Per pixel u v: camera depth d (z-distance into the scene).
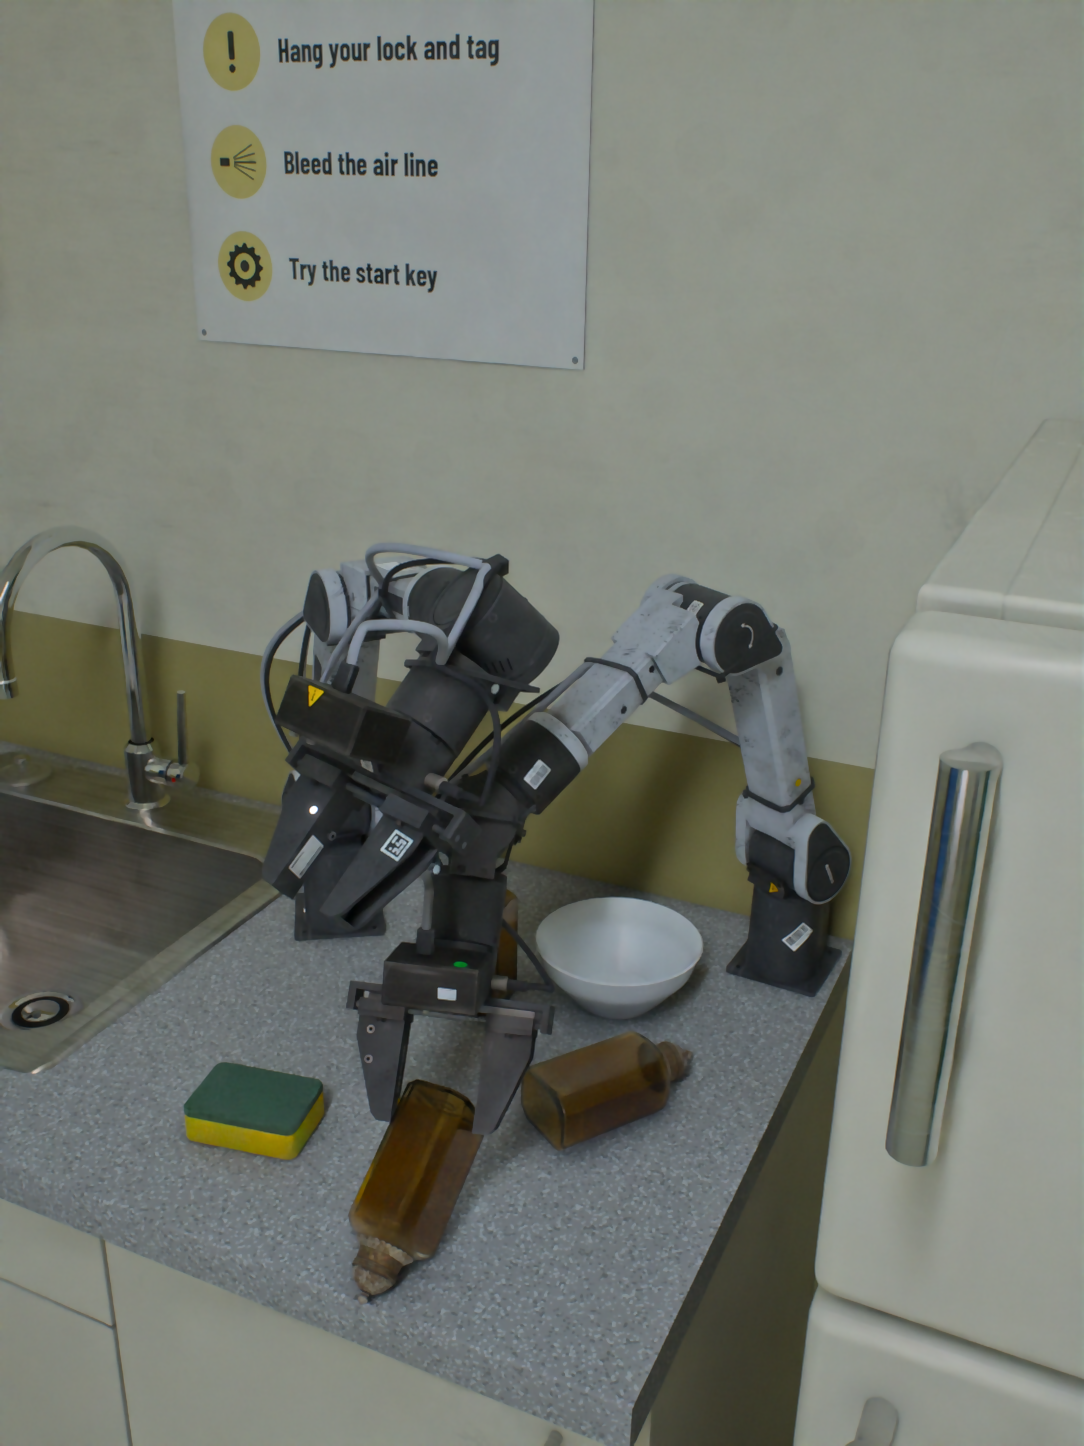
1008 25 1.036
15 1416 1.241
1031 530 0.713
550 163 1.220
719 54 1.131
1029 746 0.552
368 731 0.793
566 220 1.232
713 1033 1.210
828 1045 1.317
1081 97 1.032
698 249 1.193
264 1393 1.065
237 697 1.598
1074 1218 0.618
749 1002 1.257
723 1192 1.020
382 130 1.277
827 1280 0.691
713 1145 1.070
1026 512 0.752
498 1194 1.014
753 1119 1.100
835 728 1.292
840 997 1.334
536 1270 0.944
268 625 1.541
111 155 1.416
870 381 1.169
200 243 1.404
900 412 1.168
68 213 1.464
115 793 1.648
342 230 1.330
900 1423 0.702
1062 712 0.542
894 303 1.140
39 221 1.484
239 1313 1.043
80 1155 1.046
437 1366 0.904
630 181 1.198
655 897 1.437
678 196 1.185
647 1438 0.900
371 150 1.289
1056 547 0.681
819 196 1.136
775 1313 1.309
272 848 0.866
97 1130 1.074
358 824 1.320
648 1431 0.897
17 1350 1.200
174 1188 1.014
